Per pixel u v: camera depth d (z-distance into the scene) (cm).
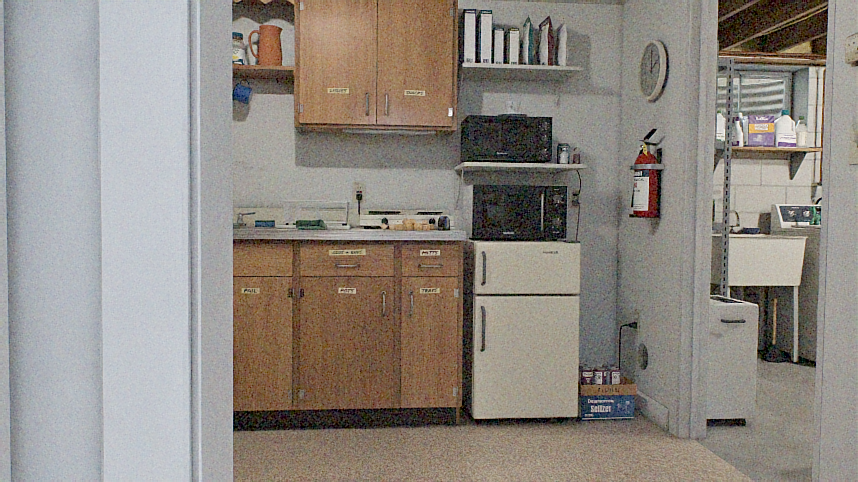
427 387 308.7
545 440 297.7
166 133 47.0
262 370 301.1
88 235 48.1
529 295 320.6
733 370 318.0
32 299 47.9
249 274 298.7
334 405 304.9
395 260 306.6
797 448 290.8
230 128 59.5
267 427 310.7
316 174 359.8
